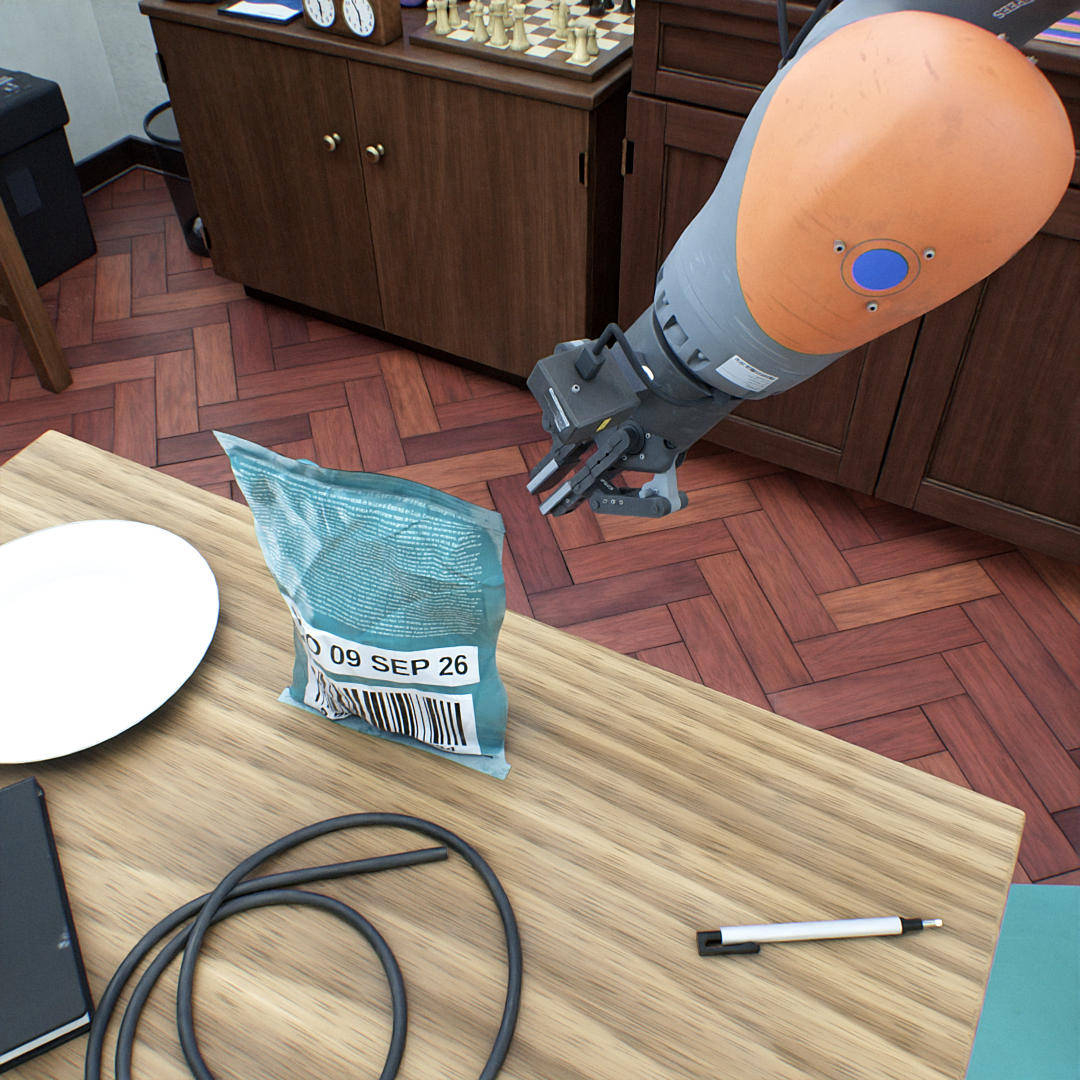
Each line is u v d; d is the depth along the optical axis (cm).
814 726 148.4
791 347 51.7
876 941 51.3
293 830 56.2
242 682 63.2
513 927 51.5
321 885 54.0
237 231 210.1
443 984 50.3
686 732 60.1
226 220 209.7
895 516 177.9
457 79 160.7
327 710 60.7
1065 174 43.6
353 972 50.8
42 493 75.5
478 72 158.4
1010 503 156.4
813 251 46.8
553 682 62.8
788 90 46.9
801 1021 48.7
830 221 45.4
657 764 58.7
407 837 55.8
